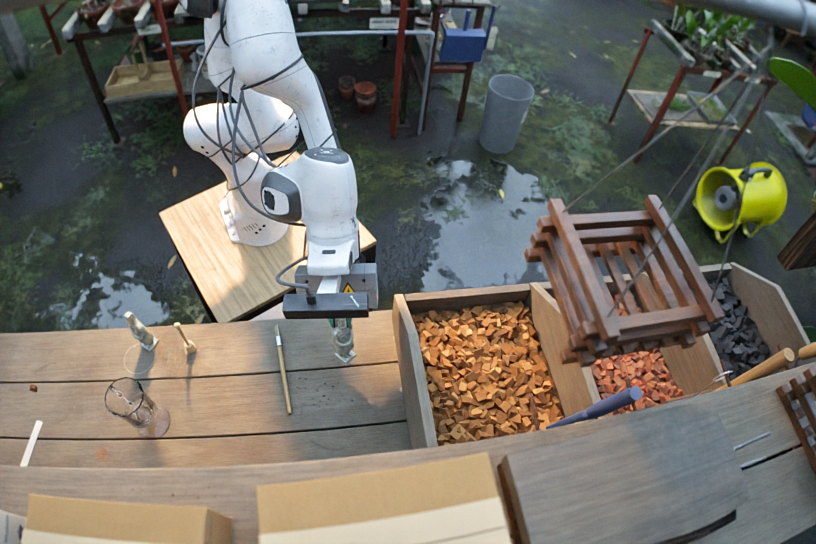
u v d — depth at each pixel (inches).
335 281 28.96
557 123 117.91
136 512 12.23
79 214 87.60
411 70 126.48
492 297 40.06
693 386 35.44
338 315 27.08
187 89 92.88
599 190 104.19
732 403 19.29
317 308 26.66
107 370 36.12
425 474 13.59
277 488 12.93
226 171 40.94
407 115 113.89
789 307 36.84
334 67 124.61
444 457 17.31
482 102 120.11
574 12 164.07
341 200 28.64
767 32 192.11
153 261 82.74
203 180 95.76
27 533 11.14
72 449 31.74
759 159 120.94
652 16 174.24
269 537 12.05
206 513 12.59
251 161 42.18
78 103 109.68
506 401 34.66
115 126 104.69
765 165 93.80
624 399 21.22
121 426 33.51
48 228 84.88
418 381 30.65
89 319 74.28
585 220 18.93
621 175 108.24
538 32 149.17
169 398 35.46
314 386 37.47
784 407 19.19
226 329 39.70
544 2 166.18
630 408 35.15
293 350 39.18
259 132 37.83
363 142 106.47
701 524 13.49
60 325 72.83
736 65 89.75
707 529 14.28
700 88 141.14
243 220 46.11
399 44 89.74
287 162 56.20
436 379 35.48
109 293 77.77
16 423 32.05
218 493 15.67
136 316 75.75
